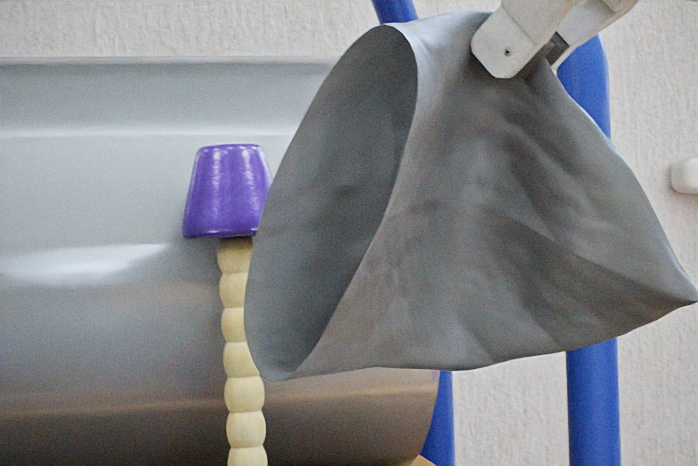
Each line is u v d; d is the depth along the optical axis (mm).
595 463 793
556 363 1195
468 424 1182
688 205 1213
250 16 1142
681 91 1209
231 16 1139
